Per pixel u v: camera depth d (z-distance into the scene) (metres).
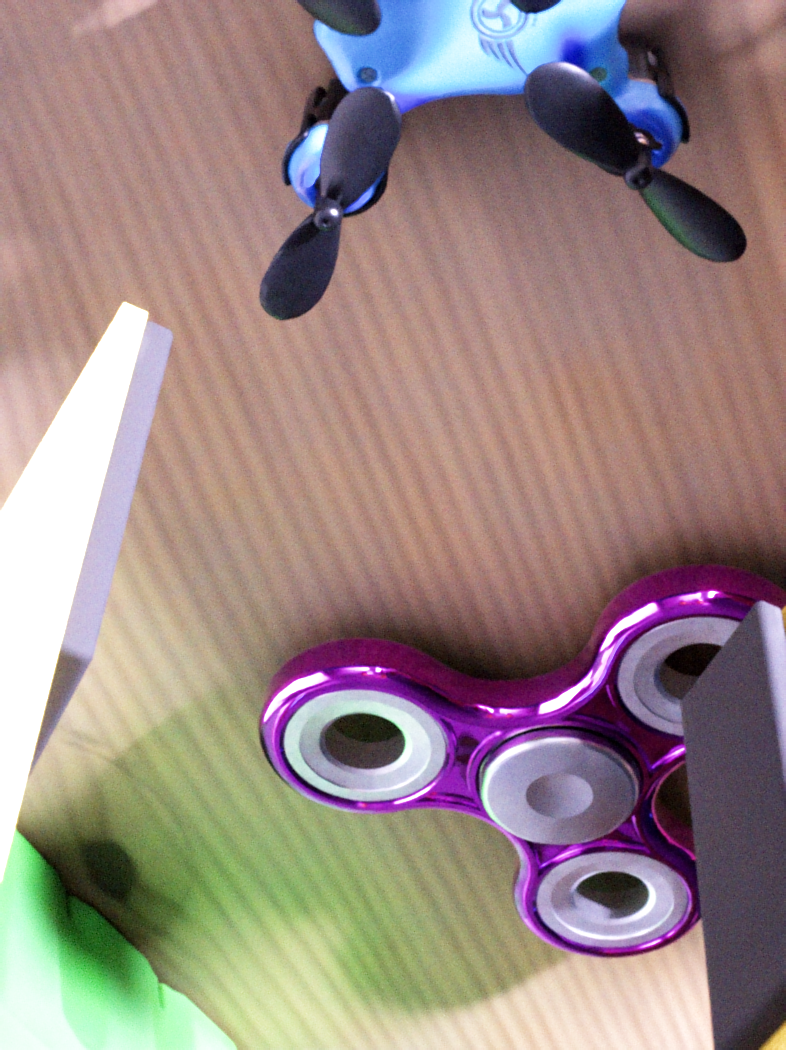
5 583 0.103
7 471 0.274
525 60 0.213
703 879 0.129
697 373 0.256
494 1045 0.348
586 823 0.290
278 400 0.263
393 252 0.248
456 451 0.267
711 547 0.274
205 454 0.270
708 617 0.267
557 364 0.257
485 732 0.284
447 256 0.248
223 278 0.252
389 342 0.257
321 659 0.281
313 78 0.234
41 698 0.097
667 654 0.274
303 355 0.259
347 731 0.301
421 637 0.288
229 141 0.240
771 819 0.124
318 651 0.282
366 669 0.279
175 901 0.328
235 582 0.284
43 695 0.098
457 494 0.271
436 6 0.209
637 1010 0.339
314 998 0.342
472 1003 0.340
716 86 0.231
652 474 0.267
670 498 0.269
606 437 0.264
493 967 0.334
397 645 0.282
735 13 0.225
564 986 0.336
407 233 0.246
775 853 0.122
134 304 0.255
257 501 0.274
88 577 0.108
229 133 0.239
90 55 0.233
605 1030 0.343
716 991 0.121
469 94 0.217
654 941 0.310
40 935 0.305
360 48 0.213
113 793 0.313
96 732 0.304
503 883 0.320
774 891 0.120
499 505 0.272
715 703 0.138
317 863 0.320
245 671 0.294
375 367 0.259
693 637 0.271
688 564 0.276
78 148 0.241
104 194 0.245
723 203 0.241
